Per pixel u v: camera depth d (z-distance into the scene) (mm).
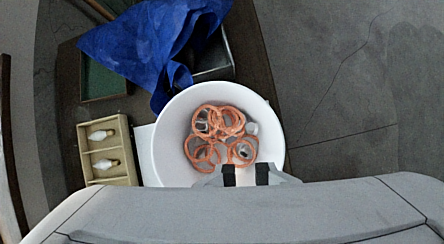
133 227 68
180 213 76
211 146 336
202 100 302
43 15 424
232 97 292
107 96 385
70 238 61
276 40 1244
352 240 54
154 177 388
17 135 329
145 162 391
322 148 1187
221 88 260
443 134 1100
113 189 95
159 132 258
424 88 1133
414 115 1134
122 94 383
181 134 336
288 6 1248
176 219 72
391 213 59
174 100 248
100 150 375
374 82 1174
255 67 384
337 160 1174
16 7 331
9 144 287
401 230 52
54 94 457
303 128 1203
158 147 260
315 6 1232
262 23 1257
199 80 329
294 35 1235
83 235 65
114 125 399
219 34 390
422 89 1134
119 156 395
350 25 1205
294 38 1234
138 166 395
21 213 278
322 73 1208
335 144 1181
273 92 379
